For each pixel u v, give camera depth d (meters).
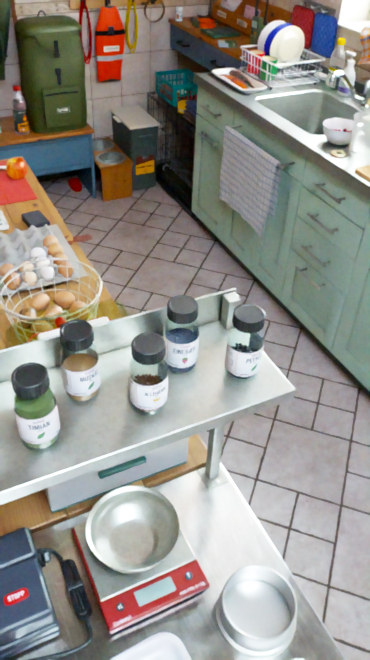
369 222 2.091
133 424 0.697
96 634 0.861
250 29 3.314
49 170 3.524
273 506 2.046
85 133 3.456
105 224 3.517
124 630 0.867
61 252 1.612
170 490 1.058
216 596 0.911
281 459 2.205
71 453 0.660
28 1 3.267
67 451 0.662
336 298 2.384
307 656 0.848
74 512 1.039
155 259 3.239
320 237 2.376
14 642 0.809
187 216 3.629
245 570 0.902
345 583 1.839
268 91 2.783
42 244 1.658
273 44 2.831
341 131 2.338
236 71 2.893
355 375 2.400
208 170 3.140
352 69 2.682
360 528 1.991
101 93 3.764
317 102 2.839
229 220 3.051
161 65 3.829
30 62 3.140
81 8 3.361
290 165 2.437
